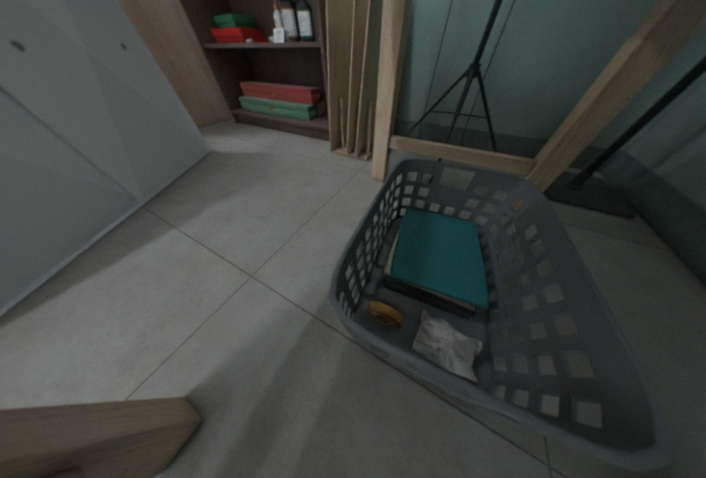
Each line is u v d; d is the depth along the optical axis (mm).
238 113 1211
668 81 571
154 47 942
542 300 255
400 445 243
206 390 282
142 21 884
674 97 461
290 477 225
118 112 559
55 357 312
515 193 385
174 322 352
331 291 197
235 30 934
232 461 233
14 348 322
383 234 481
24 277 396
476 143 917
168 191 676
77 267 441
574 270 226
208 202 627
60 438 141
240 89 1237
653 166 592
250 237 511
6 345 325
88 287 404
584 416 262
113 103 548
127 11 839
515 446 242
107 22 544
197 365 304
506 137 845
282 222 555
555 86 683
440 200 483
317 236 513
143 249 480
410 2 403
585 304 202
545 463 232
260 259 457
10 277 380
